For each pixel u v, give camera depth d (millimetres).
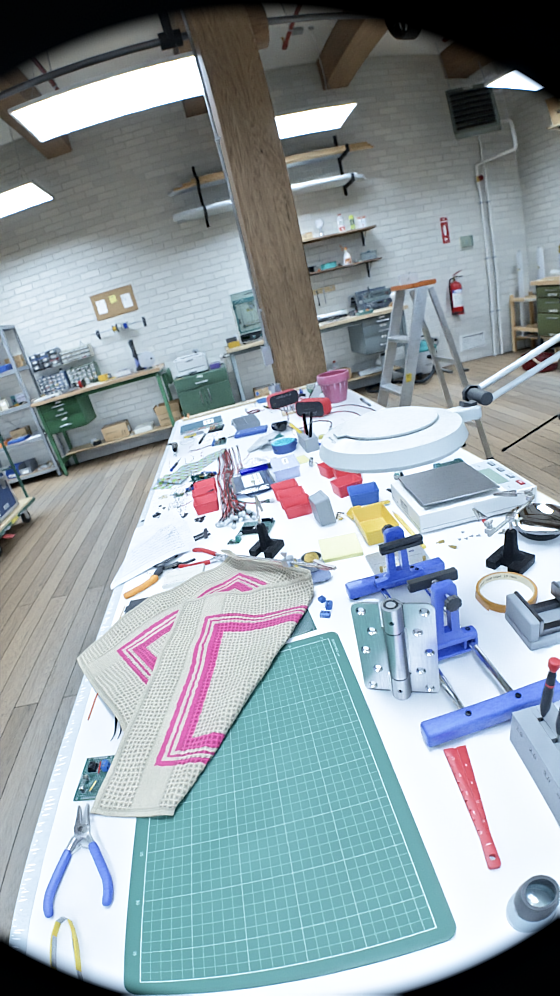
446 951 278
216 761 496
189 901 361
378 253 4938
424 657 489
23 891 389
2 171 4175
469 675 521
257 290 2369
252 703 563
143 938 334
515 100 4114
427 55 4044
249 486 1226
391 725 488
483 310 5306
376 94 4230
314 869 366
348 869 360
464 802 389
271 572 787
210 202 4561
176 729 546
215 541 1009
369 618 487
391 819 391
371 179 4605
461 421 482
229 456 1576
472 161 4587
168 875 387
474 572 692
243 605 746
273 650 622
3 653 2110
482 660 513
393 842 371
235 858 391
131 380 4754
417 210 4776
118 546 2944
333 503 1040
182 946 324
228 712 539
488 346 5496
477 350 5505
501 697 454
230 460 1526
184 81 2453
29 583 2759
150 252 4705
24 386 4761
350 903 333
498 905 299
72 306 4838
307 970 290
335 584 754
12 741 1562
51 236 4517
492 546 741
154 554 977
